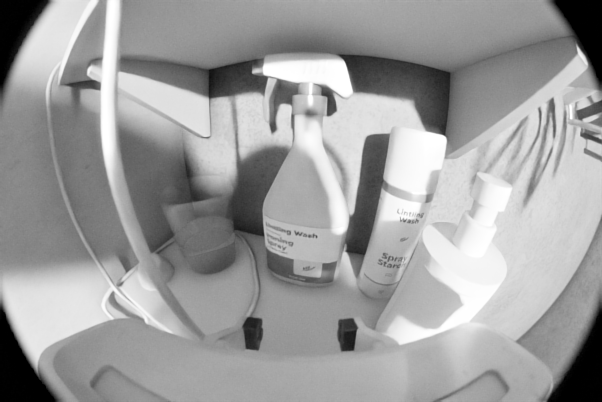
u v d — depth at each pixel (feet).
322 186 0.567
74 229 0.371
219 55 0.562
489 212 0.247
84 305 0.348
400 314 0.386
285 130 0.795
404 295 0.387
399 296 0.413
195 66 0.640
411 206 0.480
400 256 0.554
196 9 0.226
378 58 0.570
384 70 0.585
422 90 0.571
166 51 0.398
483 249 0.262
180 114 0.661
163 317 0.499
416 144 0.418
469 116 0.414
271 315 0.599
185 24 0.276
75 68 0.178
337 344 0.494
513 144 0.487
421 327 0.318
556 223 0.444
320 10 0.289
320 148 0.557
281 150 0.838
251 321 0.323
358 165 0.773
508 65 0.181
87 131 0.390
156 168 0.820
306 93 0.486
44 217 0.221
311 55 0.432
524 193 0.532
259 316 0.591
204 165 0.993
